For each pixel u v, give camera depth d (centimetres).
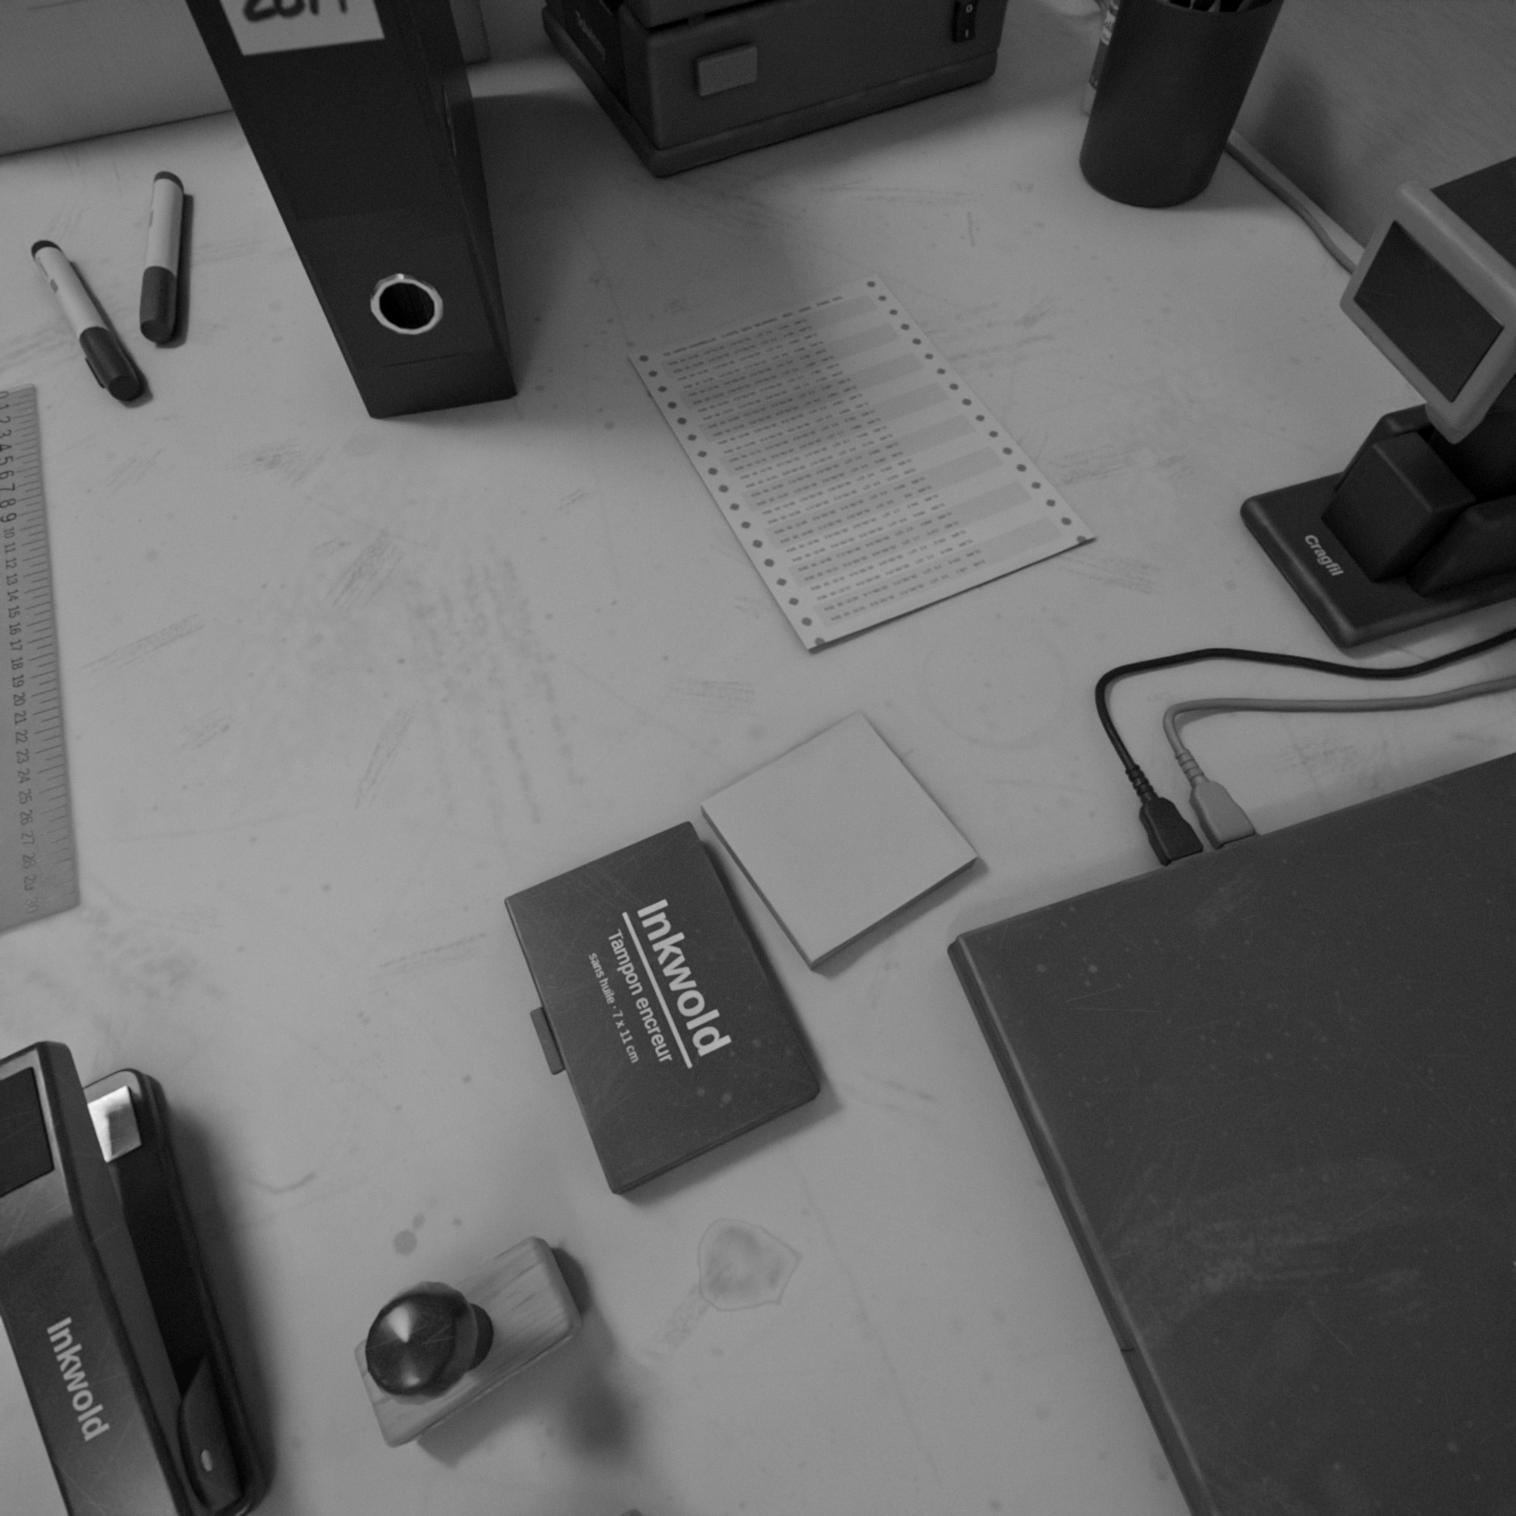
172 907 38.3
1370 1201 30.7
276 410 51.2
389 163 40.2
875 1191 33.1
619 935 35.8
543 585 45.5
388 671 43.4
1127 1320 29.4
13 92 59.9
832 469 48.6
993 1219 32.6
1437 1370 28.6
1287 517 44.9
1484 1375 28.5
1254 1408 28.2
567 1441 29.9
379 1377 24.5
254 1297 31.9
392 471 49.0
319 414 51.0
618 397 51.3
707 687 42.7
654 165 58.8
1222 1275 29.8
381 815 40.0
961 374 51.7
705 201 59.1
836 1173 33.4
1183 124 53.8
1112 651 43.3
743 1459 29.7
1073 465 48.5
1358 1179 31.0
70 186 60.8
